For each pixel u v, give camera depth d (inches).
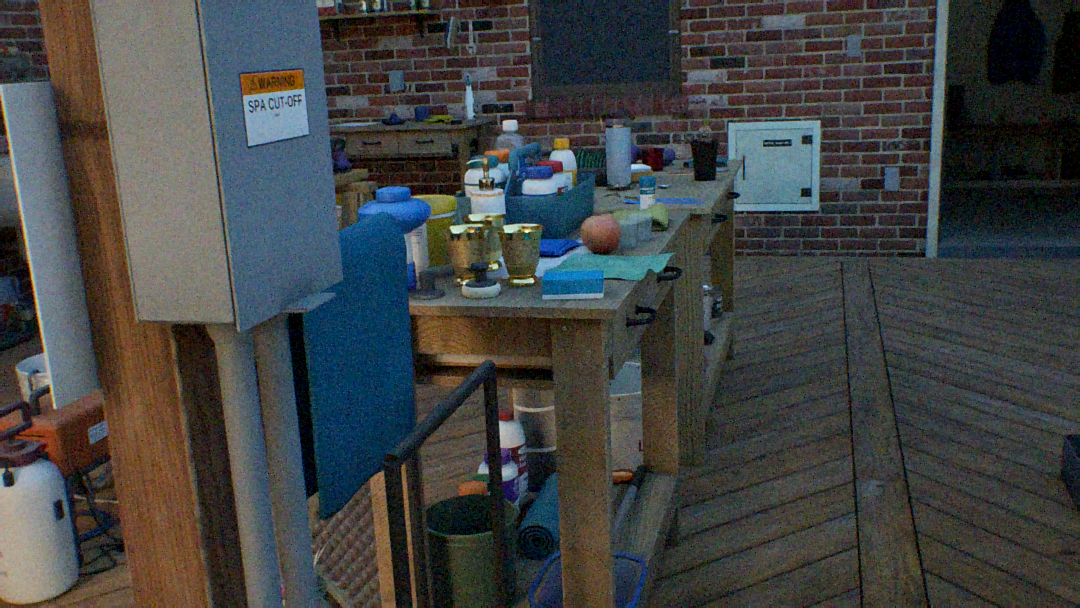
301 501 40.54
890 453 126.43
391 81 253.03
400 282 60.23
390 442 58.12
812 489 117.54
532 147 94.47
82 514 120.06
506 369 75.00
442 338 71.78
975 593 94.53
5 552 98.83
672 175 144.42
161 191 33.06
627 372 119.15
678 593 97.03
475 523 84.37
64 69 35.17
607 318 65.44
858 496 115.24
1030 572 97.60
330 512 52.02
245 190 33.57
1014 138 333.25
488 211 84.50
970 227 263.42
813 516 111.04
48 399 115.77
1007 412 137.74
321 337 50.60
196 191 32.72
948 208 292.14
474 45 246.82
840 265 228.51
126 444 38.43
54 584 100.96
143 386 37.57
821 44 227.40
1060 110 327.25
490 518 83.96
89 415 112.62
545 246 82.19
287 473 39.98
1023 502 111.83
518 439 96.28
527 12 242.77
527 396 99.52
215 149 32.10
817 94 230.21
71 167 36.07
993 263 223.14
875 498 114.57
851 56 226.20
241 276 33.44
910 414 138.79
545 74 246.54
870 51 225.17
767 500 115.35
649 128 241.84
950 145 338.80
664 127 240.86
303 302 36.62
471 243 71.79
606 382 68.34
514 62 246.41
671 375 101.73
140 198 33.33
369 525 88.46
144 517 39.06
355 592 89.23
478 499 83.94
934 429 133.21
